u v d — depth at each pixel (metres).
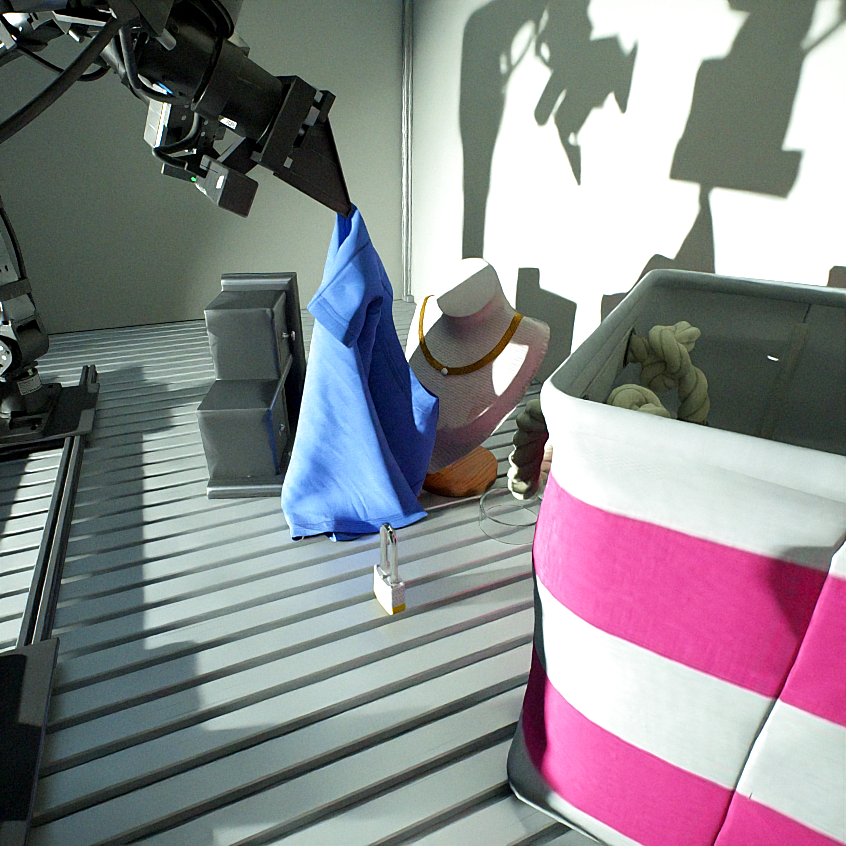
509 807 0.390
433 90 1.245
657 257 0.759
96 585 0.573
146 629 0.524
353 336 0.578
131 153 1.184
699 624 0.264
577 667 0.321
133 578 0.582
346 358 0.597
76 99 1.111
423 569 0.601
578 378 0.322
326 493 0.679
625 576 0.275
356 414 0.623
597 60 0.796
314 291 1.468
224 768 0.411
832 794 0.266
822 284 0.573
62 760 0.415
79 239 1.211
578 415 0.246
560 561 0.298
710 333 0.523
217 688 0.469
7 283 0.759
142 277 1.291
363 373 0.607
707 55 0.644
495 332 0.650
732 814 0.295
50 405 0.857
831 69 0.532
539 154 0.948
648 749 0.309
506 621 0.539
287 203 1.350
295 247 1.401
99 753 0.426
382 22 1.269
